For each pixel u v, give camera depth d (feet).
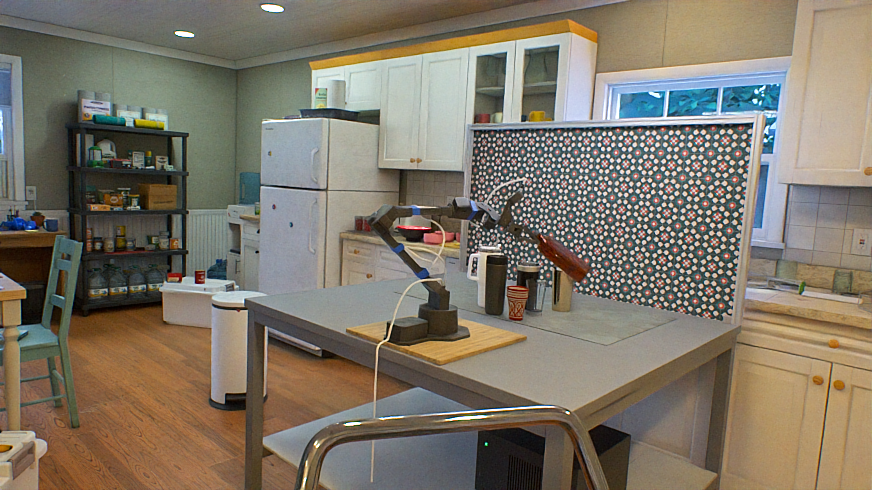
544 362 5.284
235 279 17.835
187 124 18.764
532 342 5.929
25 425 9.326
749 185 7.010
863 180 7.378
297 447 7.436
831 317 6.788
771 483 7.407
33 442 6.451
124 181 17.560
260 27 14.766
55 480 7.777
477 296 8.095
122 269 17.786
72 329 14.732
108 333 14.550
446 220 13.572
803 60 7.758
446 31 13.295
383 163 13.501
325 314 6.648
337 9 12.783
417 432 2.851
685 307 7.692
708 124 7.378
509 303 6.794
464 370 4.946
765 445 7.421
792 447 7.227
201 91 18.978
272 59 18.133
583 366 5.227
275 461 8.591
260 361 7.324
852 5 7.375
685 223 7.642
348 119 13.201
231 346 10.315
